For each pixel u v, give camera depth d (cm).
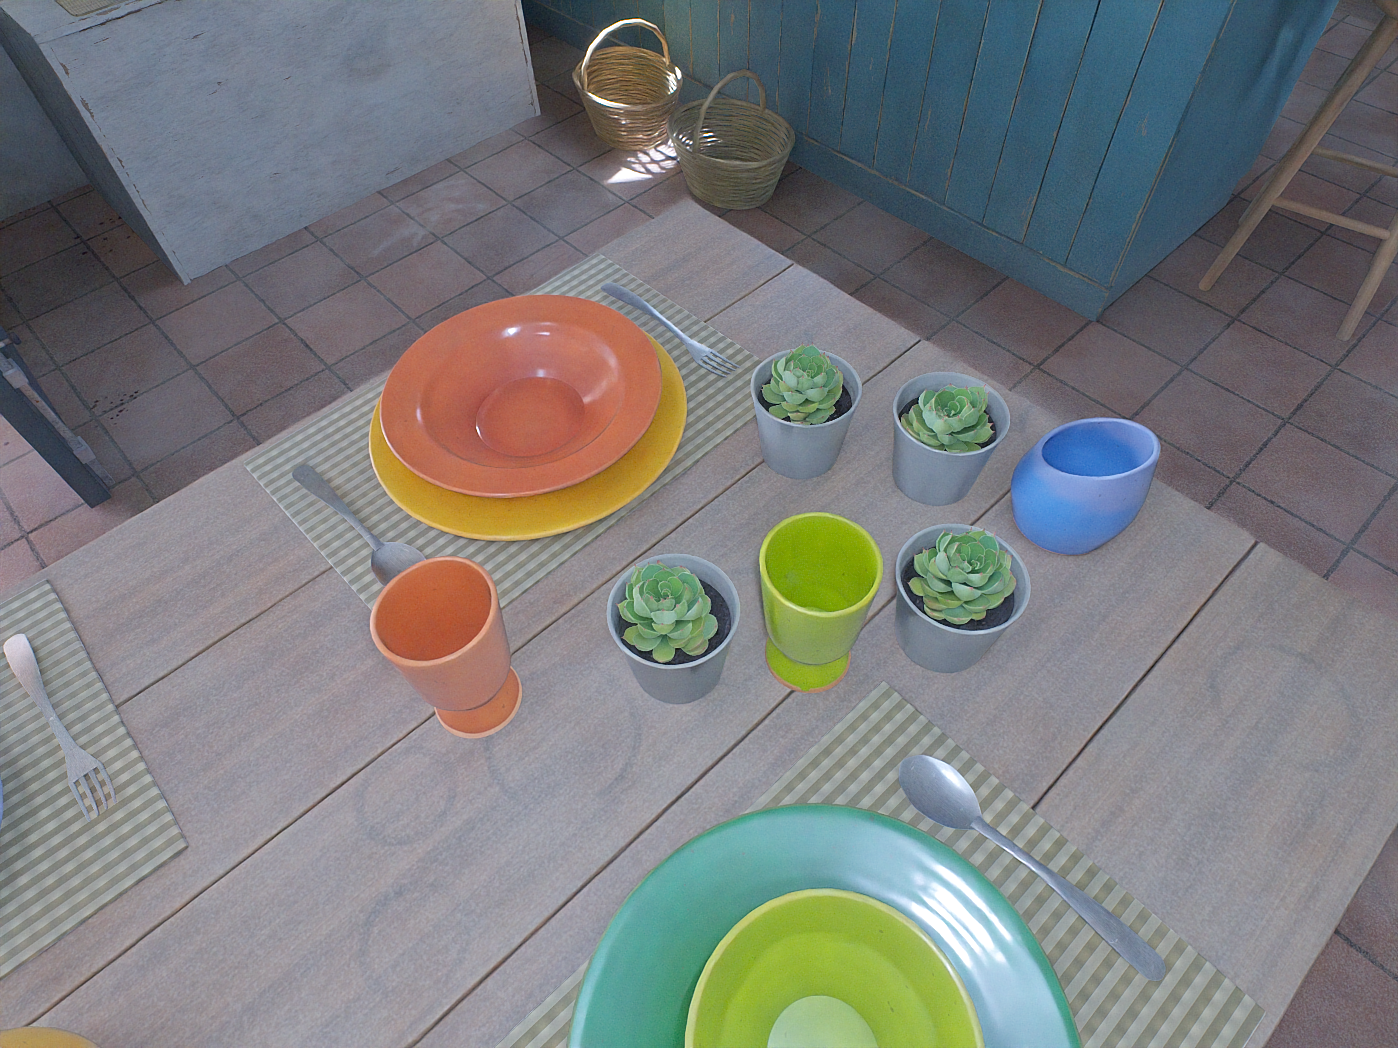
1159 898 55.0
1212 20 146.9
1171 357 189.1
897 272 209.0
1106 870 56.1
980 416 68.6
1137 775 59.7
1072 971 52.3
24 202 234.9
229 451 181.5
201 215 208.2
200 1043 52.0
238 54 193.8
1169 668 64.3
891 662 65.3
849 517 73.4
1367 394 180.9
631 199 230.1
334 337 201.5
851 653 65.9
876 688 63.6
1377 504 164.3
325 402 189.1
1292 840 56.9
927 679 64.4
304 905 56.4
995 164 193.0
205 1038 52.1
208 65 191.1
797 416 69.7
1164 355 189.5
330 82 210.9
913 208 216.0
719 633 61.2
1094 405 181.5
